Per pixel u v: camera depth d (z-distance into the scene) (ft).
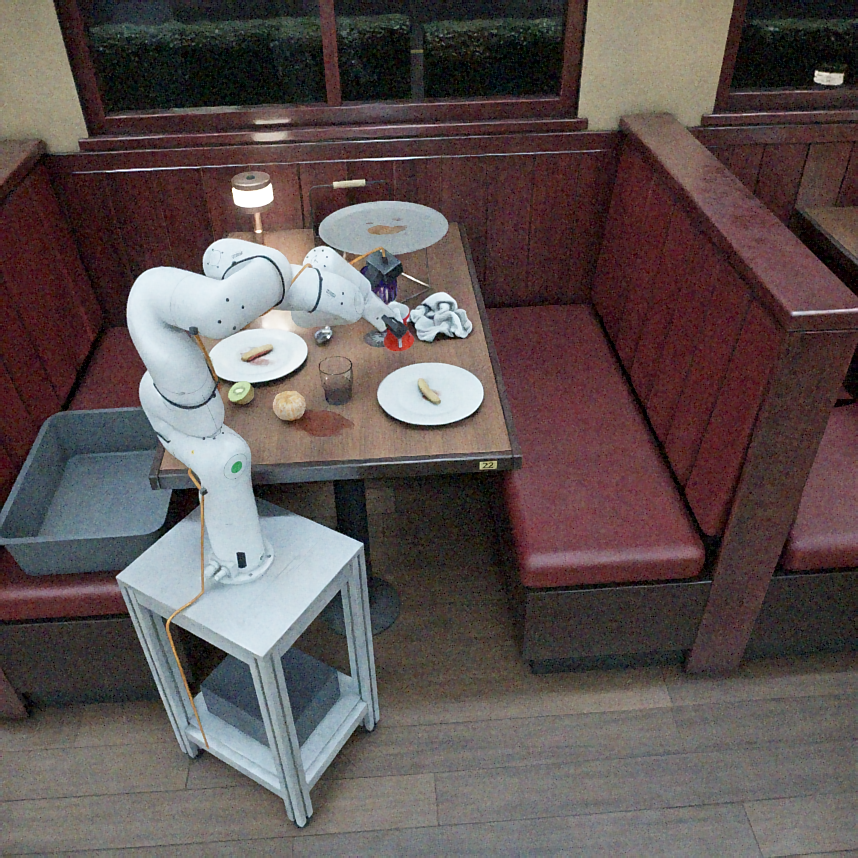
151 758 6.241
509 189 7.992
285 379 5.985
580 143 7.731
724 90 7.633
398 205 7.086
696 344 6.108
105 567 5.760
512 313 8.613
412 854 5.635
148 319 3.901
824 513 6.136
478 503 8.459
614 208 7.943
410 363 6.125
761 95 7.684
